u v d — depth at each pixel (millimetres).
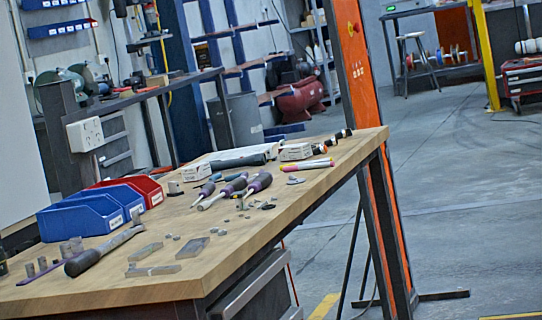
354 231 4270
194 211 2611
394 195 4651
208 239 2224
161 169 8670
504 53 9976
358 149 3063
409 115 10823
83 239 2539
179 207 2707
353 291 5061
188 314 1986
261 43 12181
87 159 2893
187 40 9450
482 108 10277
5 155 3369
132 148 8869
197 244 2179
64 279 2156
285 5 13177
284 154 3088
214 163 3149
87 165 2889
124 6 8627
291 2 13419
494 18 9945
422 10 12472
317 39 14196
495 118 9492
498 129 8868
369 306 4646
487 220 5901
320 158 3035
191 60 9469
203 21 10648
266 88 12119
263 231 2269
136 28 9260
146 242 2357
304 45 13664
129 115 8904
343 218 6680
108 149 6908
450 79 13395
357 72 4363
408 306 3467
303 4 13862
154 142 9143
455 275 4989
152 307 2010
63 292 2046
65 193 2871
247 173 2943
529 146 7837
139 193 2750
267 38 12397
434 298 4676
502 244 5357
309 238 6325
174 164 7838
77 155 2843
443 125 9694
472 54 13327
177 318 1995
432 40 13901
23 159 3460
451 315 4436
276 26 12759
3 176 3343
